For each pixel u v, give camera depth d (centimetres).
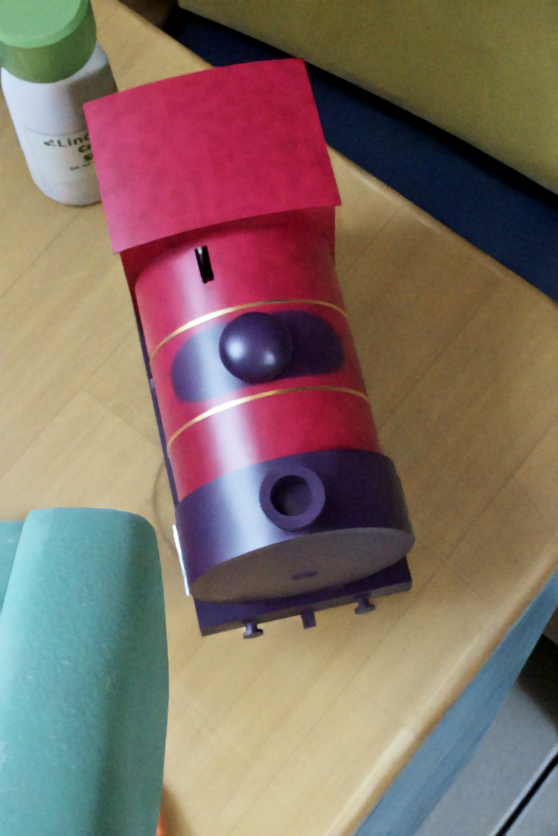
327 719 49.4
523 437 52.3
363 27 88.6
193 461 44.1
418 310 54.0
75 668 8.7
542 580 51.0
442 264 54.5
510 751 123.7
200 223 44.6
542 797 122.4
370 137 95.0
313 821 48.4
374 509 42.5
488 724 97.2
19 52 47.3
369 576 47.7
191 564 43.5
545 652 126.2
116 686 8.7
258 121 45.8
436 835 121.7
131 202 45.2
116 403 53.3
